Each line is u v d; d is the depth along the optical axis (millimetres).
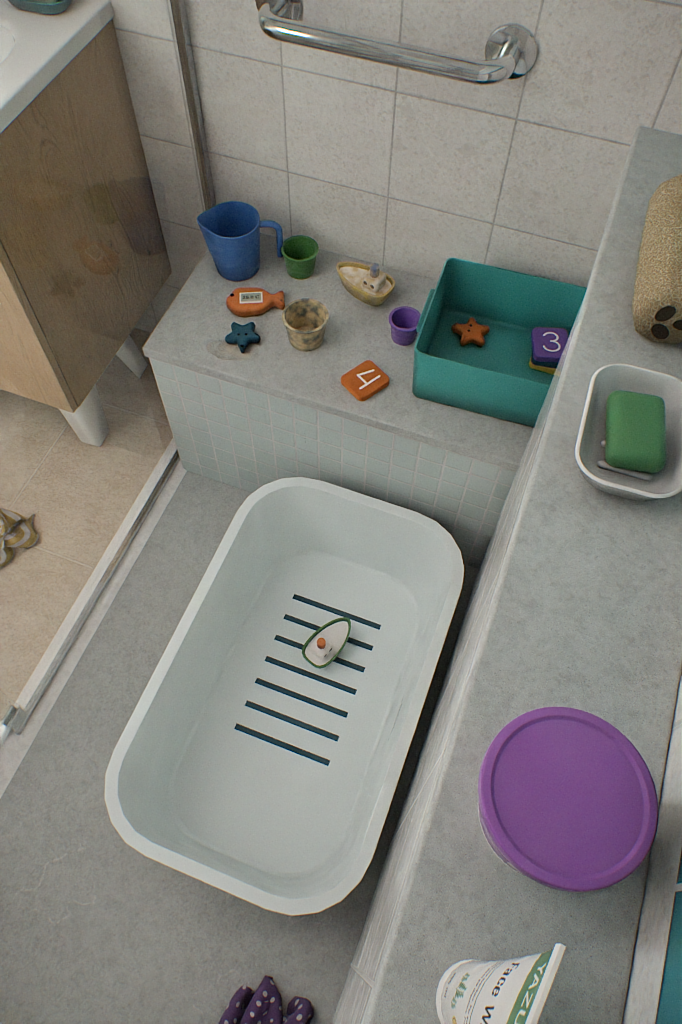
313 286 1515
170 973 1312
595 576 522
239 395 1470
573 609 510
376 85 1235
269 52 1255
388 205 1420
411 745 1504
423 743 1424
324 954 1327
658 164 739
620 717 474
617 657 493
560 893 426
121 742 1299
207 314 1477
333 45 1118
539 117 1181
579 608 510
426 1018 397
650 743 466
